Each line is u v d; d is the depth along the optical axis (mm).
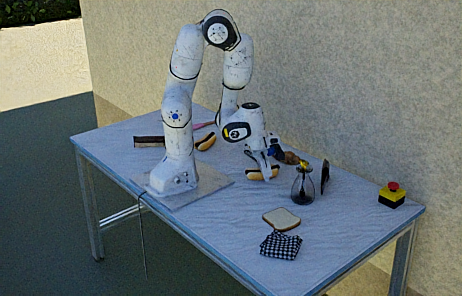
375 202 1776
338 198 1805
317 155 2164
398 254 1831
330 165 2037
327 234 1607
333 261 1484
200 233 1624
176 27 2799
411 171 1790
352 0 1784
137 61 3320
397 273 1877
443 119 1630
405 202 1773
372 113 1857
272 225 1644
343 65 1903
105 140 2301
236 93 1845
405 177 1819
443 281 1816
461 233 1698
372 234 1603
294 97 2176
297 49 2077
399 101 1746
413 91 1690
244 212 1732
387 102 1788
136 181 1922
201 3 2538
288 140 2293
